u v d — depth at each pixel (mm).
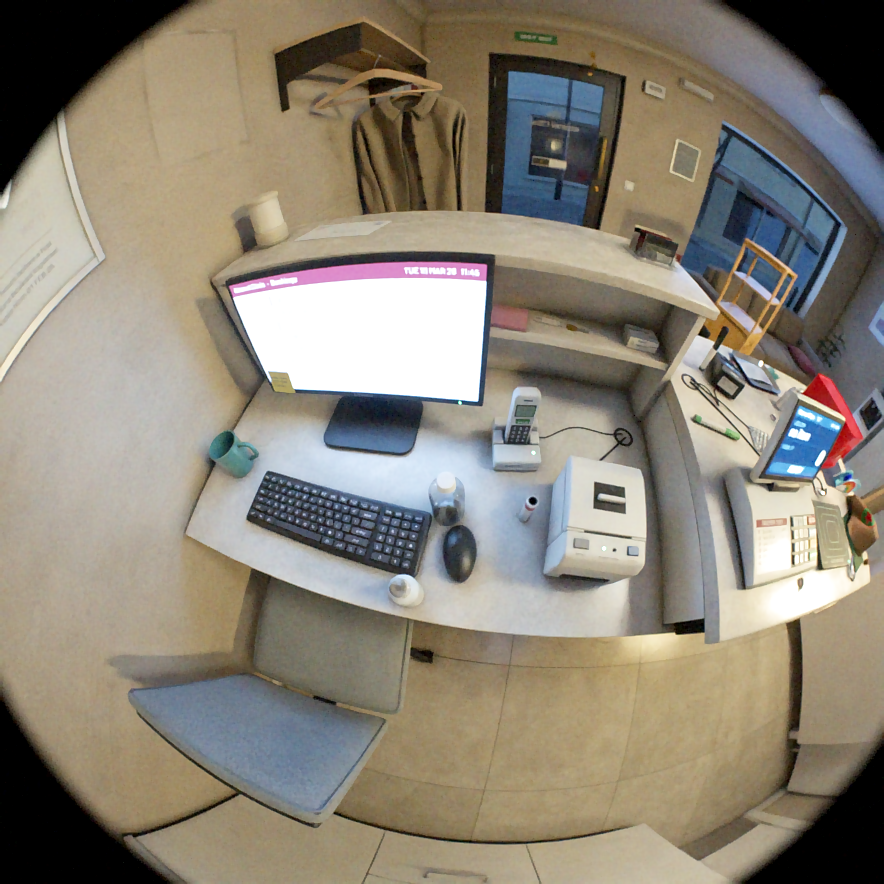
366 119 689
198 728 205
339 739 355
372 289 409
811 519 290
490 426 671
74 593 178
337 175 807
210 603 588
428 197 1018
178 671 403
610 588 471
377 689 579
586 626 437
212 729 225
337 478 601
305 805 154
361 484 594
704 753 550
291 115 432
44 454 150
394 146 820
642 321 558
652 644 952
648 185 1415
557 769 683
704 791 388
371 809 566
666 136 990
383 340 485
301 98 412
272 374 571
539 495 579
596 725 783
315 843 279
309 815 139
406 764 722
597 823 459
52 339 135
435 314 436
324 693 565
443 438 654
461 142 769
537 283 552
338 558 510
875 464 731
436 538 535
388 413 679
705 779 440
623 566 387
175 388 471
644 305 524
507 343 702
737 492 361
